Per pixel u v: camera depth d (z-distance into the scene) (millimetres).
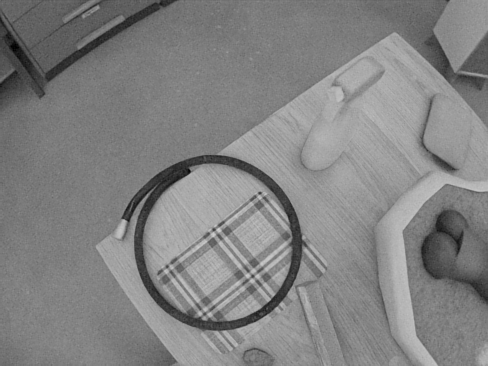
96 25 1484
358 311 466
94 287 1233
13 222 1317
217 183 537
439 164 548
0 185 1380
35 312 1181
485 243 343
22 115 1514
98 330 1172
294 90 1534
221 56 1604
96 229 1314
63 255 1274
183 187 534
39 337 1143
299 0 1766
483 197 392
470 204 389
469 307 340
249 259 495
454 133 527
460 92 1567
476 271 328
